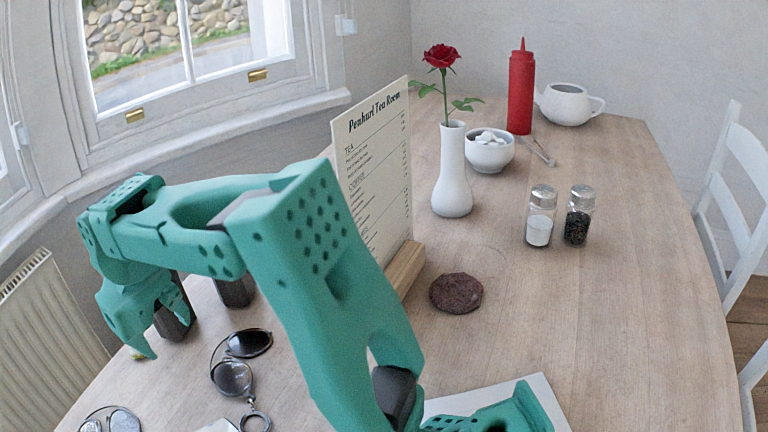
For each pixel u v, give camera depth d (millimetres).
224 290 439
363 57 1151
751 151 582
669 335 371
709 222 1404
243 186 195
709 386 298
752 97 1062
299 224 151
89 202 778
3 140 540
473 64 1487
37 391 530
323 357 158
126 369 365
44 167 643
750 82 1038
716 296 404
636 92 1297
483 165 686
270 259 145
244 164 1007
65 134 670
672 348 355
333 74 1039
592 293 446
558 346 387
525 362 376
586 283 462
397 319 209
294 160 1089
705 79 1139
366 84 1202
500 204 622
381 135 397
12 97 518
